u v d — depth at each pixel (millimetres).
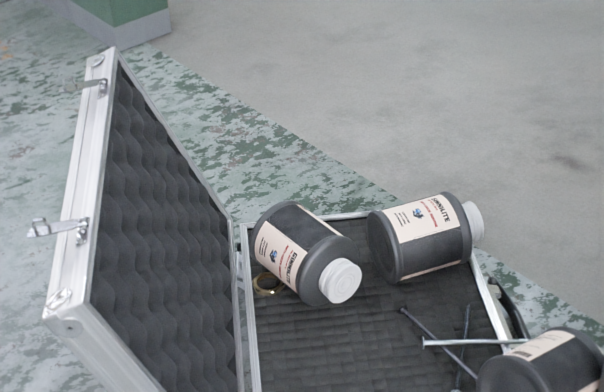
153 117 1105
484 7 1843
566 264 1219
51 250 1286
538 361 877
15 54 1763
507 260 1231
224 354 978
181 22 1845
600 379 886
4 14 1908
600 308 1151
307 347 1042
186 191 1093
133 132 1028
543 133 1471
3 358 1124
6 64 1732
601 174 1377
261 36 1781
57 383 1088
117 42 1743
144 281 854
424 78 1627
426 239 1078
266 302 1104
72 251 775
